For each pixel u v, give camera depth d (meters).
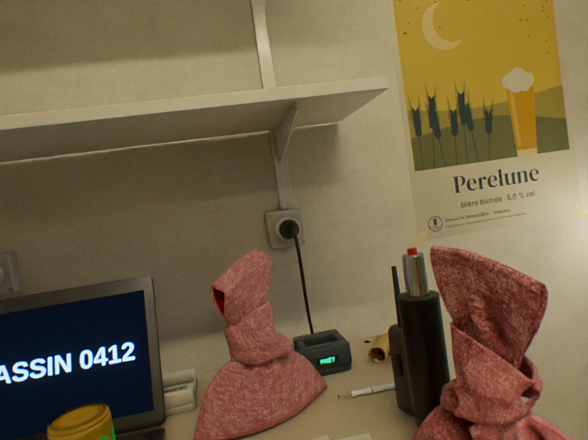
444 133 0.925
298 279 0.878
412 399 0.519
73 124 0.554
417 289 0.501
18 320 0.640
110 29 0.806
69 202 0.801
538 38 0.958
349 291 0.898
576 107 0.979
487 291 0.376
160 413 0.620
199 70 0.835
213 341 0.852
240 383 0.586
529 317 0.344
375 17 0.893
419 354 0.497
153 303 0.663
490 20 0.937
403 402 0.578
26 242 0.790
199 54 0.834
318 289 0.886
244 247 0.858
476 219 0.943
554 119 0.970
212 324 0.851
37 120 0.536
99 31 0.803
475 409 0.378
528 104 0.958
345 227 0.893
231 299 0.586
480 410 0.374
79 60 0.798
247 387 0.591
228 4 0.842
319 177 0.881
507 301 0.359
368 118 0.896
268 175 0.863
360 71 0.891
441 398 0.434
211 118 0.645
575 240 0.987
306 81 0.872
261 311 0.605
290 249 0.874
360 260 0.900
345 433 0.560
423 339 0.493
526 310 0.345
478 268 0.381
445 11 0.919
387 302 0.912
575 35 0.975
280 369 0.617
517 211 0.959
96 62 0.803
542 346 0.979
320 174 0.881
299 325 0.881
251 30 0.850
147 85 0.819
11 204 0.784
